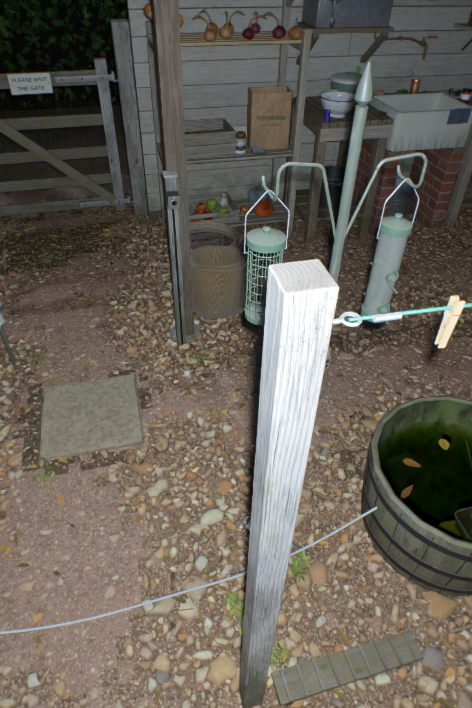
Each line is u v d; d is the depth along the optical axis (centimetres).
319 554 189.5
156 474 214.5
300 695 149.0
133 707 150.2
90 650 161.6
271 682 155.3
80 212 403.0
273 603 100.4
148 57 314.4
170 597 176.2
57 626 163.0
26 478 211.1
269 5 314.6
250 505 205.0
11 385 255.3
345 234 102.3
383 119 317.7
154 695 153.4
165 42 188.0
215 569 181.6
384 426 188.7
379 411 245.6
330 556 187.8
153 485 211.6
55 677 156.0
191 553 189.0
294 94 354.0
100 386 252.0
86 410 239.7
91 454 221.1
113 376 259.0
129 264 343.2
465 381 260.4
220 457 223.2
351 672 154.7
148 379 258.4
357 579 182.4
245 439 229.9
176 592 177.9
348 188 95.4
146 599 174.6
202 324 296.0
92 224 386.7
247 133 342.2
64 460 217.2
